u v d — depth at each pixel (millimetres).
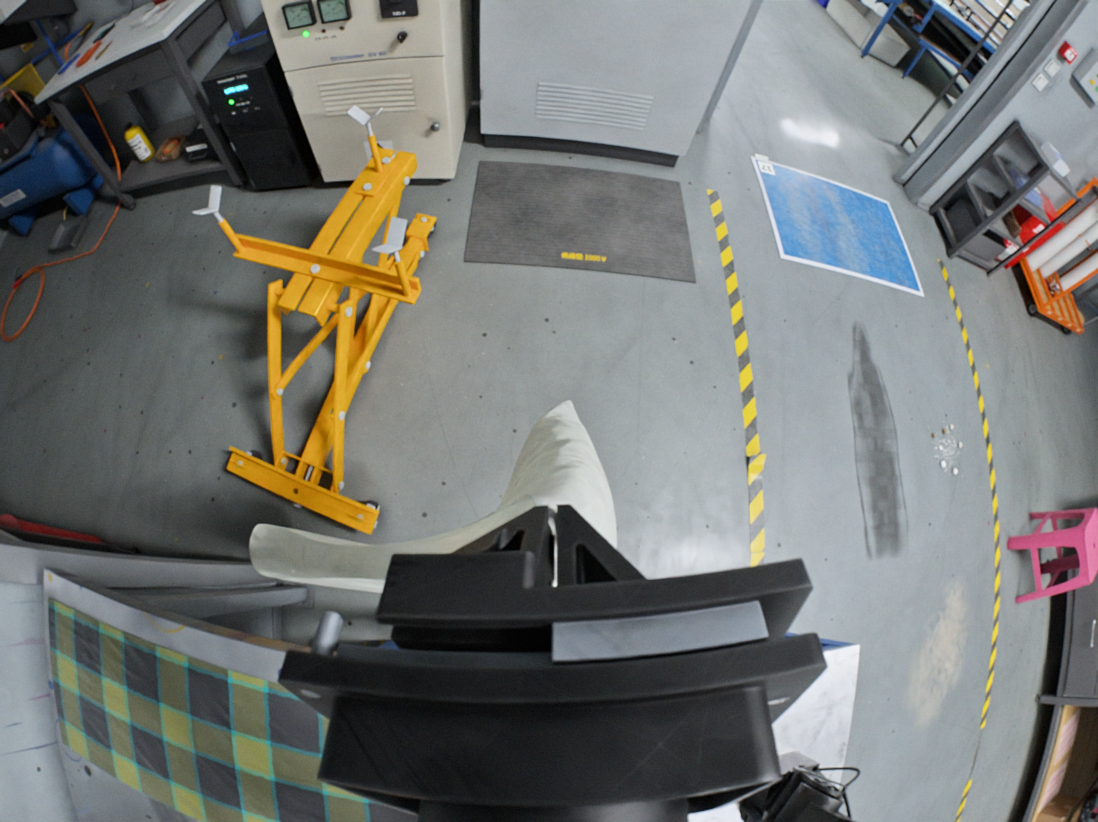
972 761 1053
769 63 2177
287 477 1167
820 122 2020
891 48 2443
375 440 1319
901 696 1171
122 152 1612
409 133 1312
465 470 1316
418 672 75
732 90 1995
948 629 1252
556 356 1438
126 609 354
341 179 1496
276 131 1254
